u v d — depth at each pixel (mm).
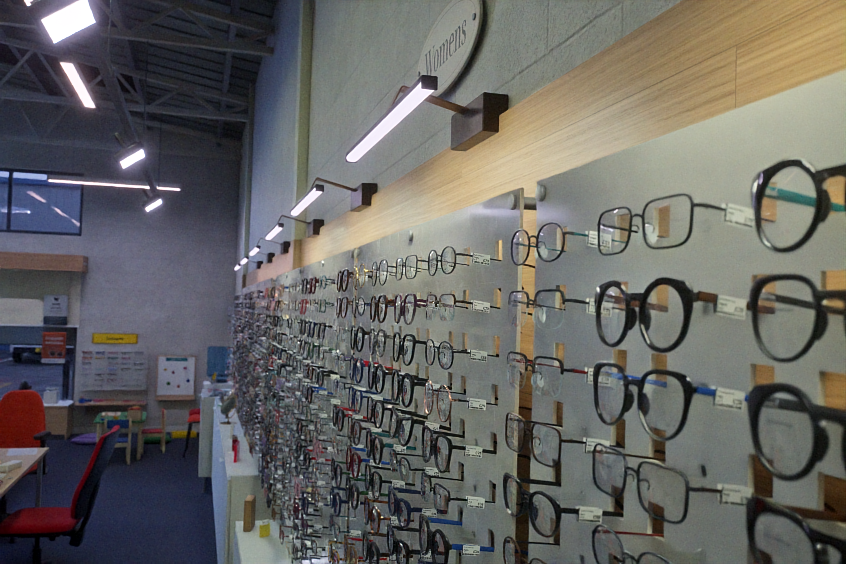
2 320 10591
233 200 11512
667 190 637
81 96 7380
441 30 1704
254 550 2898
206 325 11355
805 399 402
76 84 6976
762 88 708
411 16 2029
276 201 5558
